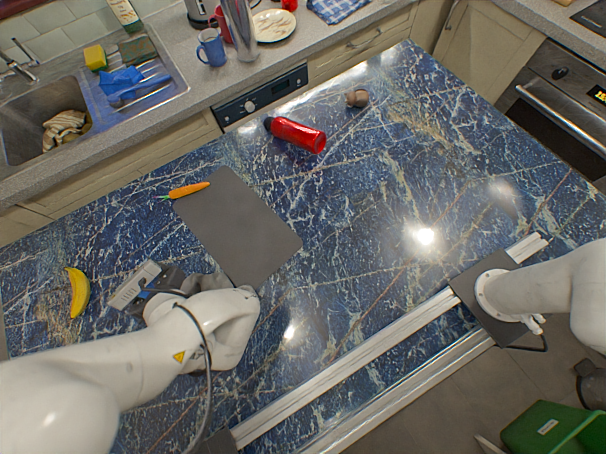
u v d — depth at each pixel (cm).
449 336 64.9
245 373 66.1
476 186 78.5
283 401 59.7
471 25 119.3
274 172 86.9
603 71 88.2
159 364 30.3
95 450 19.6
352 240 76.0
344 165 85.4
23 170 89.4
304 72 110.6
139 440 63.1
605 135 95.2
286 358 66.5
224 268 76.2
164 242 81.4
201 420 63.3
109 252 81.9
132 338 30.4
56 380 20.0
